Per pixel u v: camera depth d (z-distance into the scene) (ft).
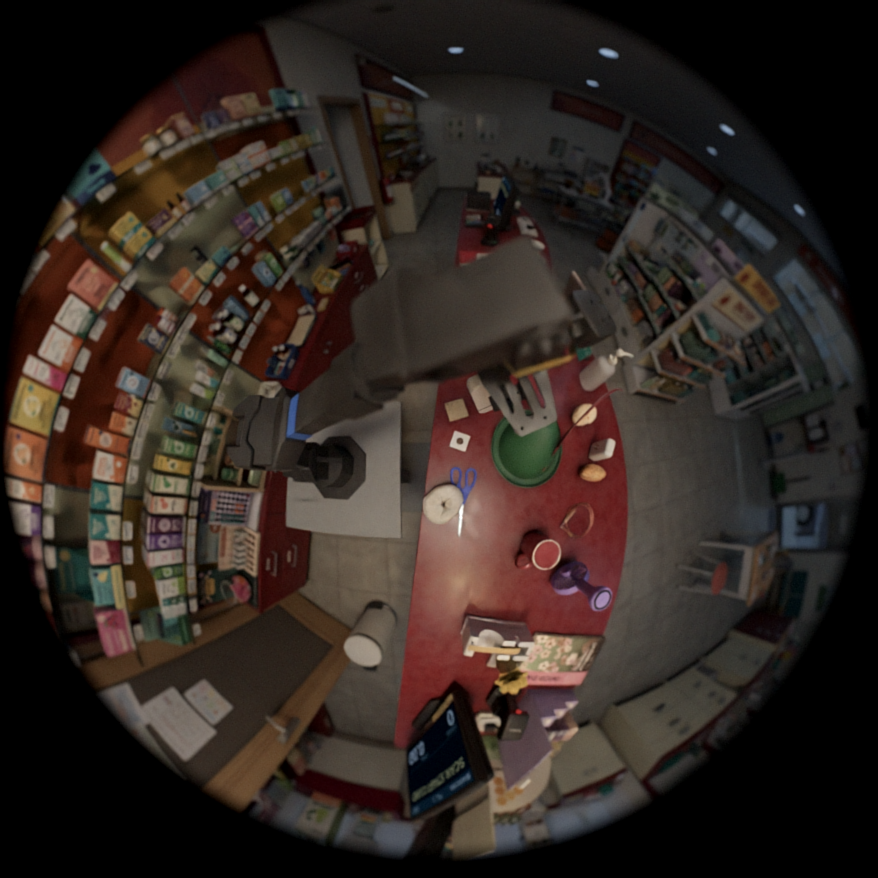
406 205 7.471
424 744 0.646
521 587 1.525
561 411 2.031
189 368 2.000
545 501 1.767
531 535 1.600
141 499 1.140
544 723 0.633
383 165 5.656
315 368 4.447
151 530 0.993
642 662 2.355
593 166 6.837
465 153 8.723
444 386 2.199
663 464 4.563
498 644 1.152
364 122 3.168
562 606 1.405
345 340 5.590
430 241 8.525
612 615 3.353
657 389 4.839
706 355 2.736
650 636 2.710
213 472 2.385
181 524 1.468
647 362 4.833
